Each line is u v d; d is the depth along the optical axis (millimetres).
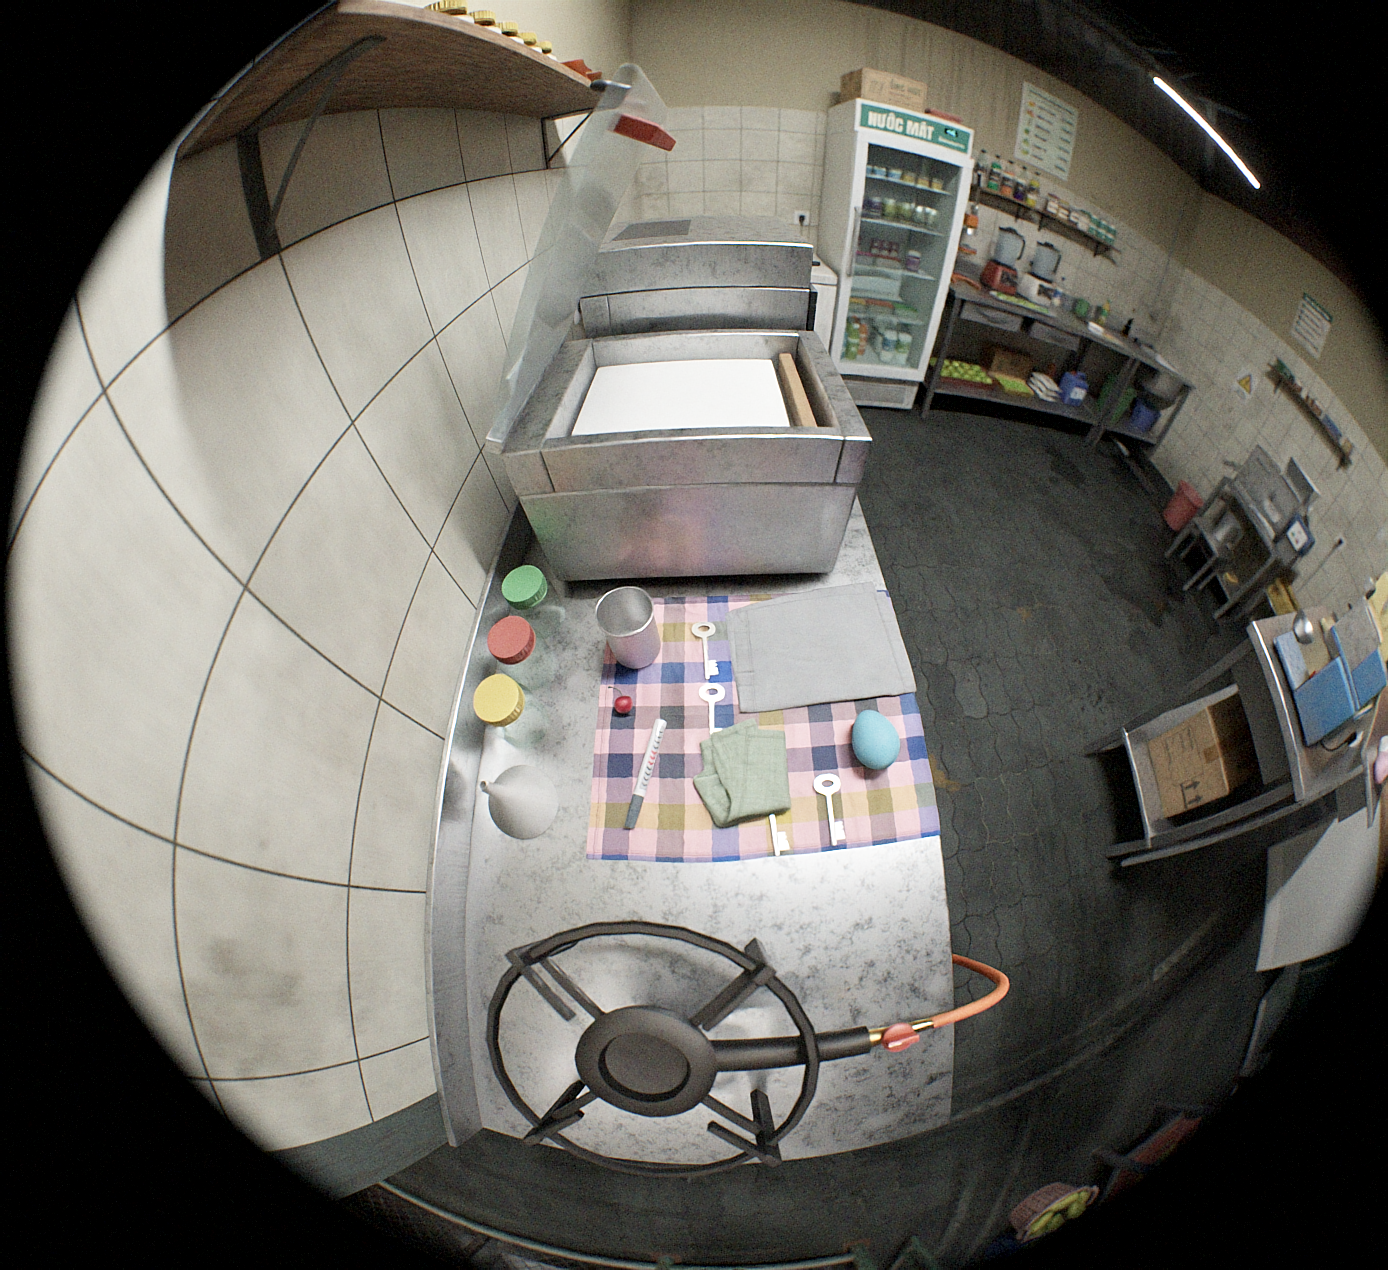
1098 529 1901
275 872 169
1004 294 1815
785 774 503
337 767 280
